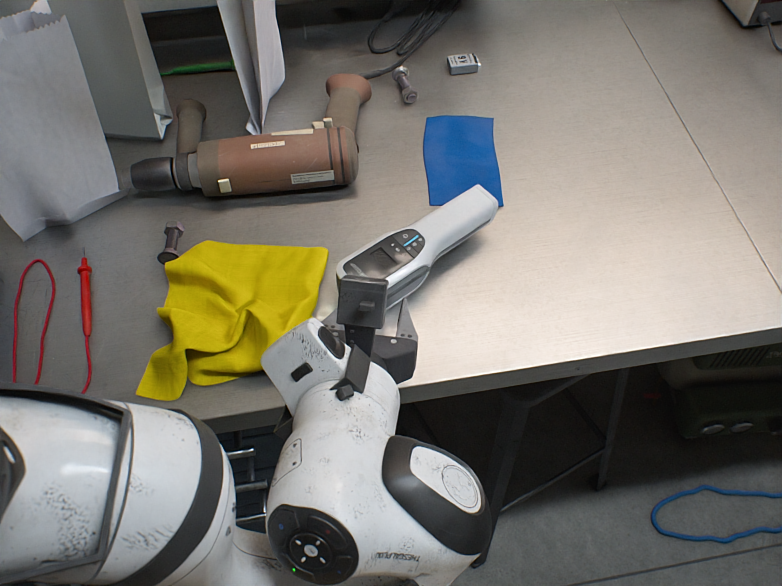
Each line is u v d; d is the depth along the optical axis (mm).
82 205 942
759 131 1076
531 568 1565
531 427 1754
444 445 1725
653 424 1762
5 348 848
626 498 1656
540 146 1052
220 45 1178
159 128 1043
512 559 1575
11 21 778
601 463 1626
